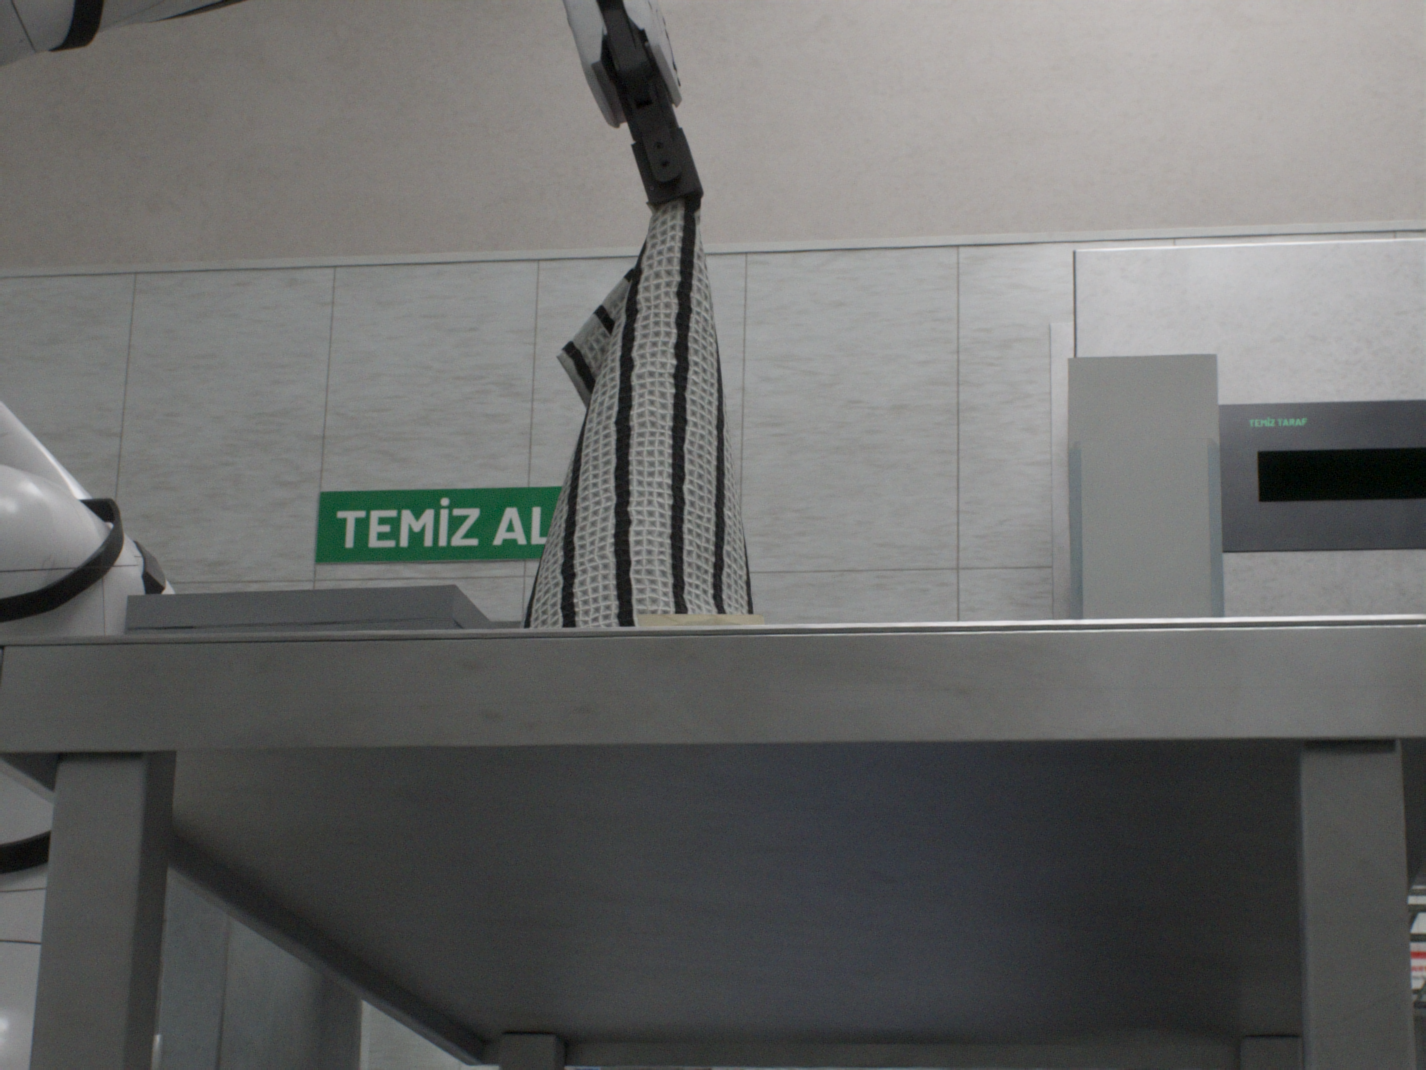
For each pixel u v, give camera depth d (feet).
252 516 11.627
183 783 4.059
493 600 11.382
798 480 11.353
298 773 3.984
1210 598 4.866
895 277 11.545
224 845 4.449
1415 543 9.925
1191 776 3.873
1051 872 4.487
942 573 11.162
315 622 3.882
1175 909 4.742
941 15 11.854
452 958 5.353
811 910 4.827
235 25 12.295
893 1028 6.021
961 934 4.999
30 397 11.917
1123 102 11.631
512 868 4.560
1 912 5.022
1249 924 4.848
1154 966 5.250
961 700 3.535
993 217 11.564
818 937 5.059
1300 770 3.497
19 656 3.722
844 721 3.547
